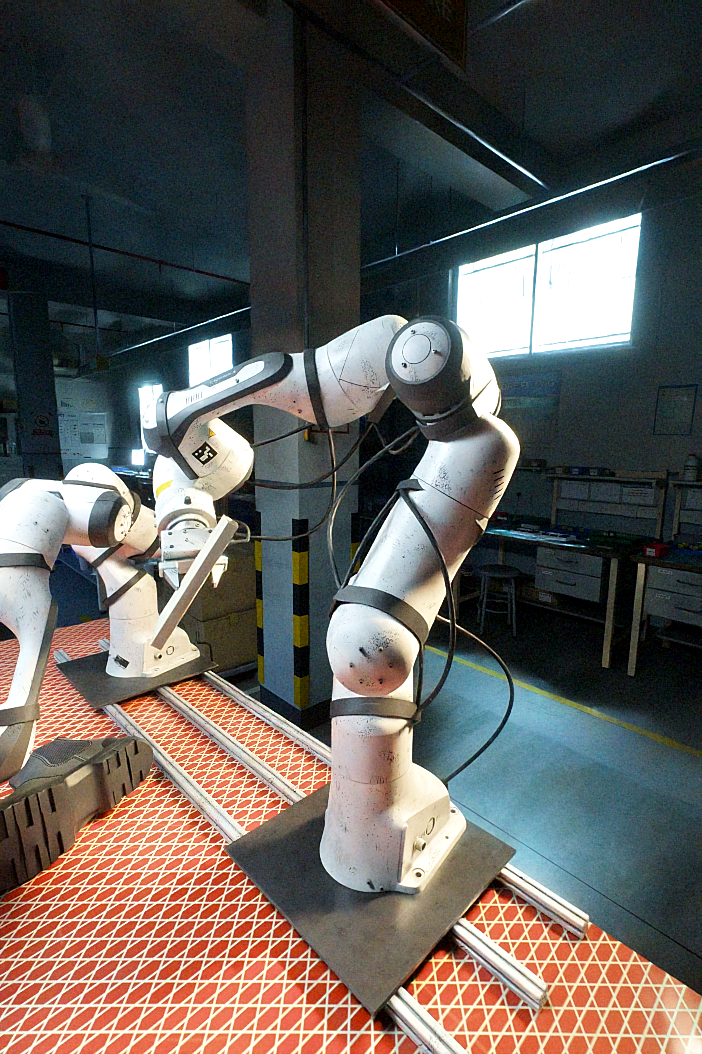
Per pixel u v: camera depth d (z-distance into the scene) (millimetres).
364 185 4060
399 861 650
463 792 2035
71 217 4720
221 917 643
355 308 2326
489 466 578
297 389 686
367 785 644
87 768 789
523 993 552
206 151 3611
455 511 583
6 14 2483
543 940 618
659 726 2526
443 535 587
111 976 573
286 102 2022
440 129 2810
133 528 1118
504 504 4347
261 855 706
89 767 791
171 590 2903
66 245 5406
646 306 3410
